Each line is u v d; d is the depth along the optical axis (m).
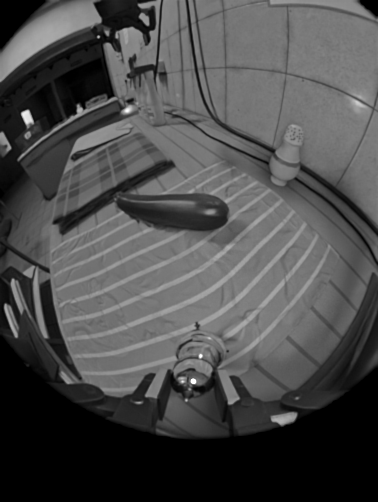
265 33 0.170
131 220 0.222
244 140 0.384
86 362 0.052
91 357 0.062
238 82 0.328
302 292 0.127
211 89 0.430
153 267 0.170
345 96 0.136
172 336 0.108
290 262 0.159
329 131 0.204
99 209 0.243
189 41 0.347
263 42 0.193
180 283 0.155
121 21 0.108
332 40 0.079
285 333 0.096
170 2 0.229
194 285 0.153
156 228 0.211
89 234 0.202
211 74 0.385
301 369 0.050
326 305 0.105
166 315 0.127
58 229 0.208
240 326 0.113
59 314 0.095
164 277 0.160
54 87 2.039
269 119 0.321
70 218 0.215
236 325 0.115
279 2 0.079
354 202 0.205
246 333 0.106
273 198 0.236
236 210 0.226
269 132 0.344
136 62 0.854
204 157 0.333
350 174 0.197
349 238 0.161
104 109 1.343
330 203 0.211
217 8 0.179
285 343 0.087
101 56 2.428
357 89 0.106
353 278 0.114
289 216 0.208
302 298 0.122
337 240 0.165
